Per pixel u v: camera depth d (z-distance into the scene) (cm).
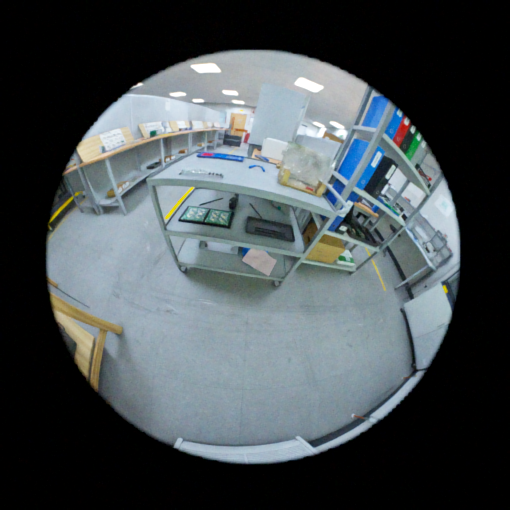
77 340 27.9
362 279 145.1
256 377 67.8
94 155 62.5
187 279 101.3
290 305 106.4
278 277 97.3
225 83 191.4
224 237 69.4
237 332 85.6
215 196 93.1
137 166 163.7
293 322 97.6
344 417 44.3
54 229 69.0
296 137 158.9
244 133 645.9
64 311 18.6
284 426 44.2
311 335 92.6
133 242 107.8
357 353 84.3
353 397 56.4
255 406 54.0
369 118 37.0
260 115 135.4
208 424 39.8
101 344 39.1
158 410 36.4
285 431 41.1
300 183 62.3
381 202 69.2
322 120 376.7
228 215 79.3
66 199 85.8
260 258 102.4
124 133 92.5
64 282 51.9
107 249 93.6
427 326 68.4
